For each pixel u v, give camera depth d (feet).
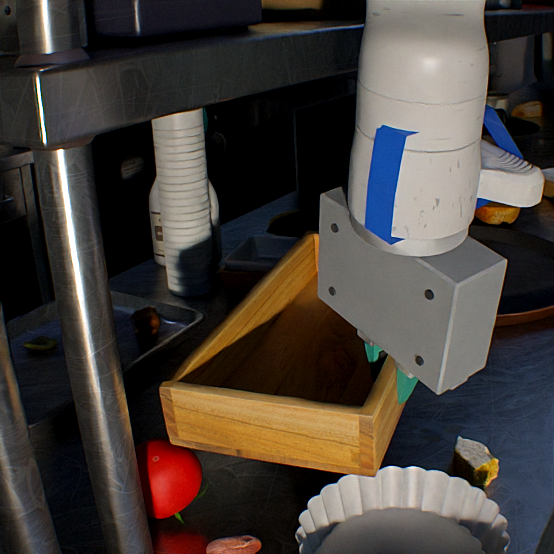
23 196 6.864
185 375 1.659
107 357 1.341
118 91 1.189
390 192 1.226
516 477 1.920
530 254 3.485
